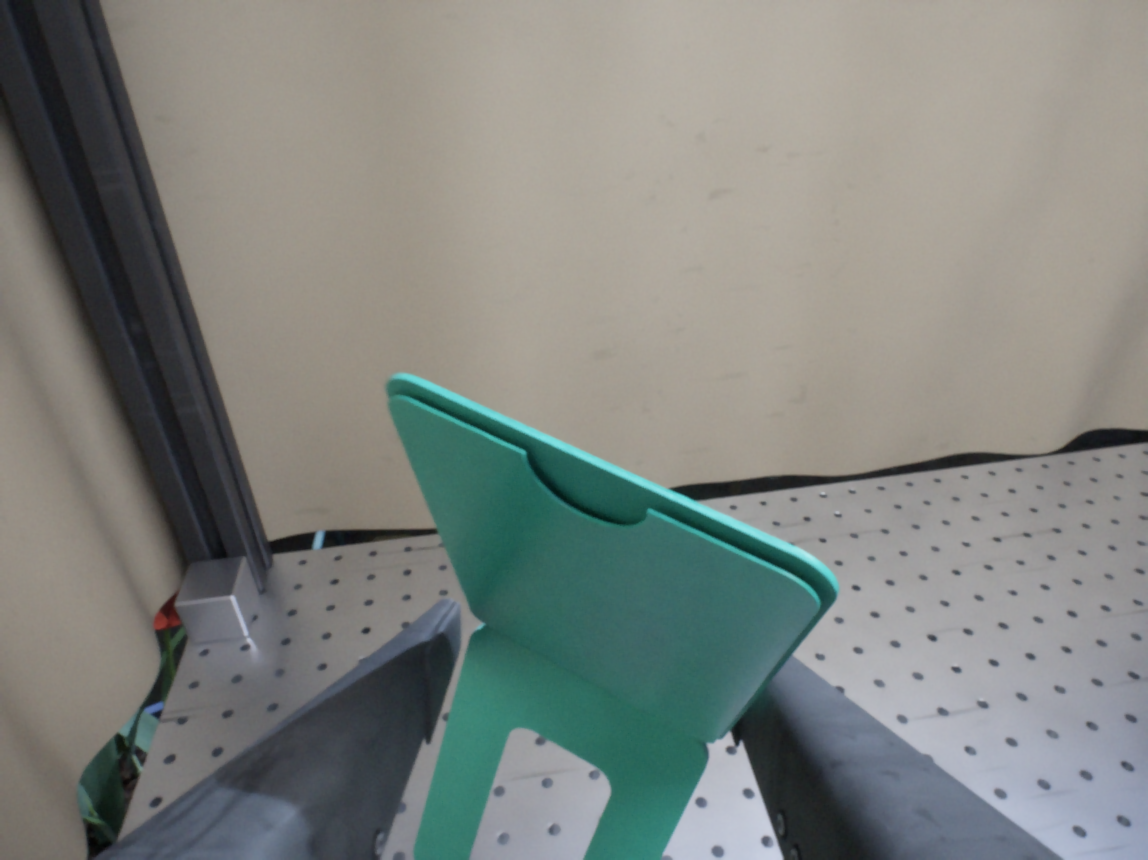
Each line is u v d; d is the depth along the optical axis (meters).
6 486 0.324
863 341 0.538
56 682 0.363
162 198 0.402
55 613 0.357
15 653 0.339
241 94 0.389
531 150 0.421
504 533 0.098
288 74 0.391
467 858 0.175
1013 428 0.610
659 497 0.072
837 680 0.426
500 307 0.465
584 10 0.389
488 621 0.142
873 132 0.465
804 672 0.112
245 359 0.466
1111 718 0.399
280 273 0.444
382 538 1.788
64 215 0.354
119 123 0.360
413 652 0.122
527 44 0.393
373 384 0.492
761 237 0.495
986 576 0.496
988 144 0.467
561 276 0.466
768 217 0.489
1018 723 0.398
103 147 0.342
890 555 0.517
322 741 0.088
